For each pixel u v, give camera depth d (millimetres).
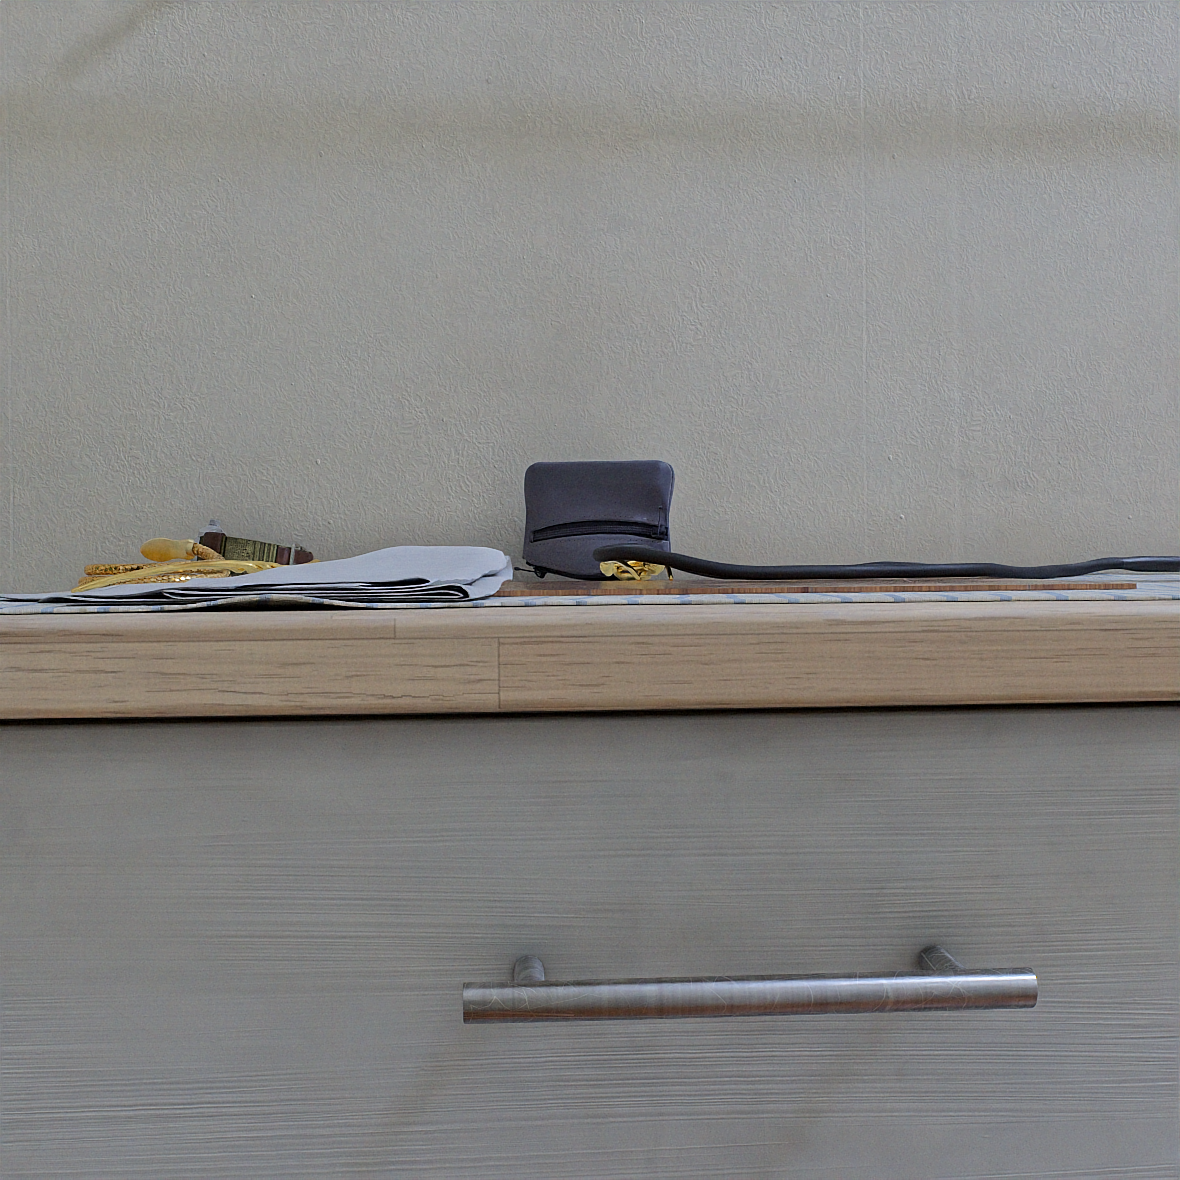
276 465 1070
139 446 1065
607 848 538
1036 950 547
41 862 528
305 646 516
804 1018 543
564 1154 539
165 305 1064
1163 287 1101
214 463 1067
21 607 577
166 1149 532
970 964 546
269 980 532
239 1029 532
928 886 544
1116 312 1100
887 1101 545
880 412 1092
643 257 1081
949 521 1095
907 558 1094
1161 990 550
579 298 1079
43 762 527
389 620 518
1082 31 1094
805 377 1088
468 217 1074
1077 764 547
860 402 1091
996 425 1096
